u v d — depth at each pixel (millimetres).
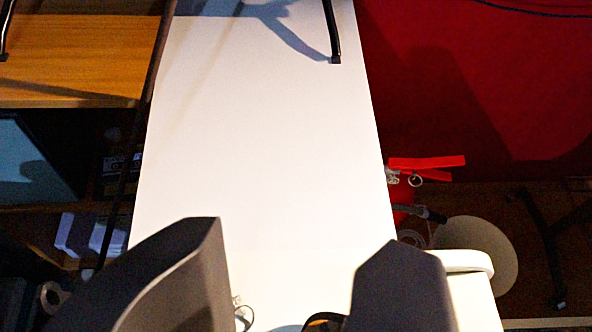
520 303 1266
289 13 693
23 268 1032
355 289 103
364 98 607
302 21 685
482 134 1182
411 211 944
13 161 712
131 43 637
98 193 835
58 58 612
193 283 121
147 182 516
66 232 1086
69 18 657
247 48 646
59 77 594
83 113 970
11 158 704
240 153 546
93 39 636
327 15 634
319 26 681
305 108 591
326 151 556
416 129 1145
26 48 619
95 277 107
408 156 1261
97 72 603
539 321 813
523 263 1333
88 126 892
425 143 1206
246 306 427
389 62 924
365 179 537
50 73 597
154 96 587
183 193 512
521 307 1260
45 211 852
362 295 101
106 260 1159
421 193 1435
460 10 815
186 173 526
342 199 520
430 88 1005
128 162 638
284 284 458
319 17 693
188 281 118
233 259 469
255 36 661
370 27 839
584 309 1268
